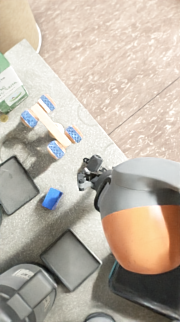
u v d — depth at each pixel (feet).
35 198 2.755
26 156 2.807
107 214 1.484
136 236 1.360
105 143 2.794
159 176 1.359
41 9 6.243
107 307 2.610
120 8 6.176
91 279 2.646
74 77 6.019
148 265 1.365
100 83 5.983
